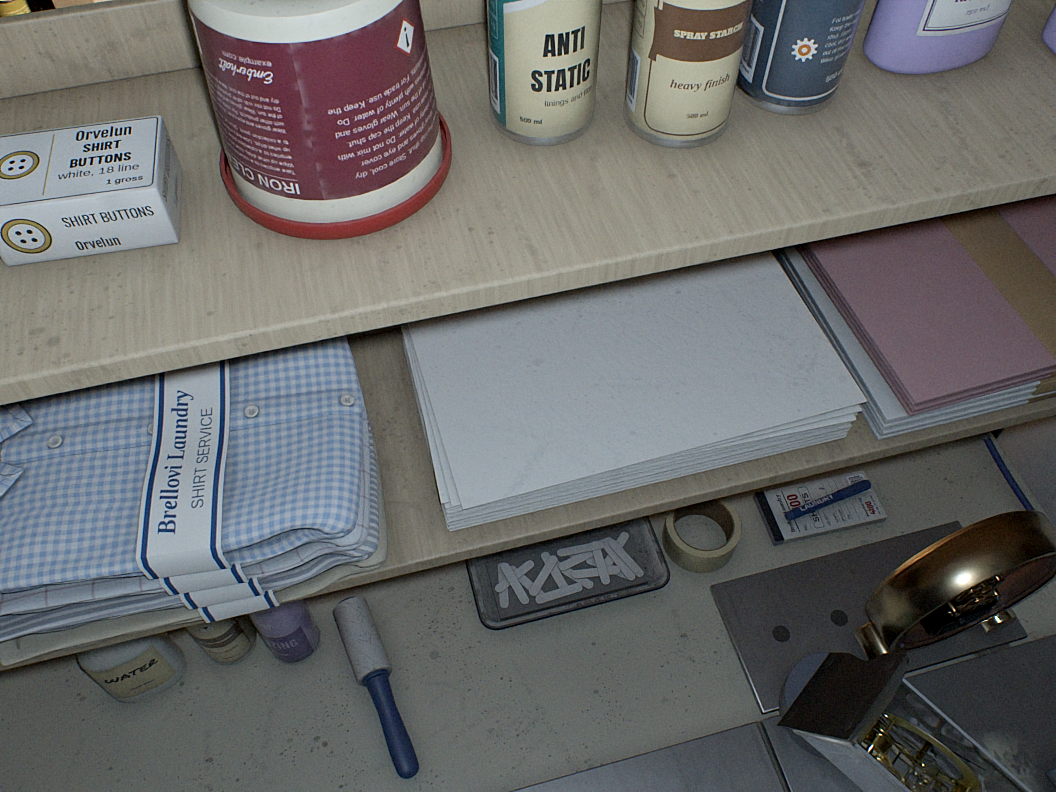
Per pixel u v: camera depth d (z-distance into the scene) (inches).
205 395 26.26
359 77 17.08
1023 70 23.22
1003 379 29.73
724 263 33.22
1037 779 39.36
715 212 20.10
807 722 37.57
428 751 42.11
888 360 30.11
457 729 42.70
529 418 29.20
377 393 31.83
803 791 39.16
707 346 30.93
